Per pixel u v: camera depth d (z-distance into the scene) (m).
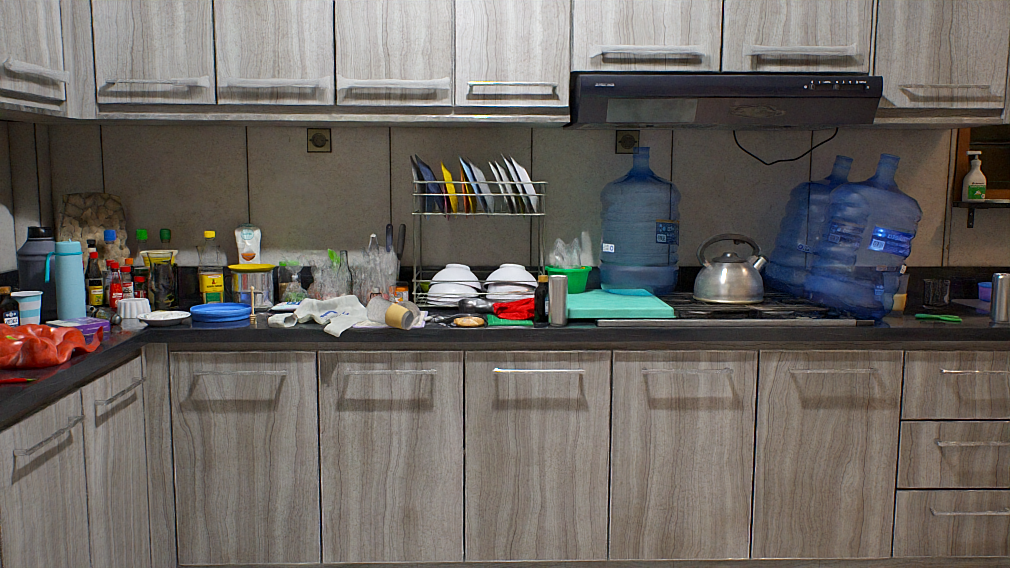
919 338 2.565
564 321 2.565
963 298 3.167
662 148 3.100
